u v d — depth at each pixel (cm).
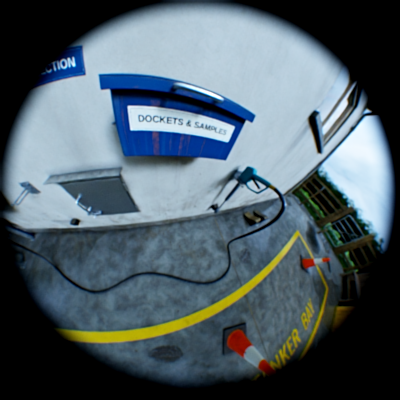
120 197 45.3
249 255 99.2
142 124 14.9
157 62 11.4
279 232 136.9
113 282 49.5
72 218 43.7
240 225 128.5
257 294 66.6
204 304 57.0
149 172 41.4
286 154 59.3
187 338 33.3
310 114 29.1
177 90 11.0
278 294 65.6
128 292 48.9
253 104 26.0
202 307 54.8
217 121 18.8
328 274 81.0
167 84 9.8
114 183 36.6
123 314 35.1
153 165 39.1
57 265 31.7
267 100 24.5
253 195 114.0
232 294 66.0
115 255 65.2
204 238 103.9
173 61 12.1
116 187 38.9
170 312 47.3
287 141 46.9
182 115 16.0
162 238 91.8
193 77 16.7
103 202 43.1
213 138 22.6
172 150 22.4
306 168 105.3
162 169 42.6
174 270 73.8
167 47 8.8
